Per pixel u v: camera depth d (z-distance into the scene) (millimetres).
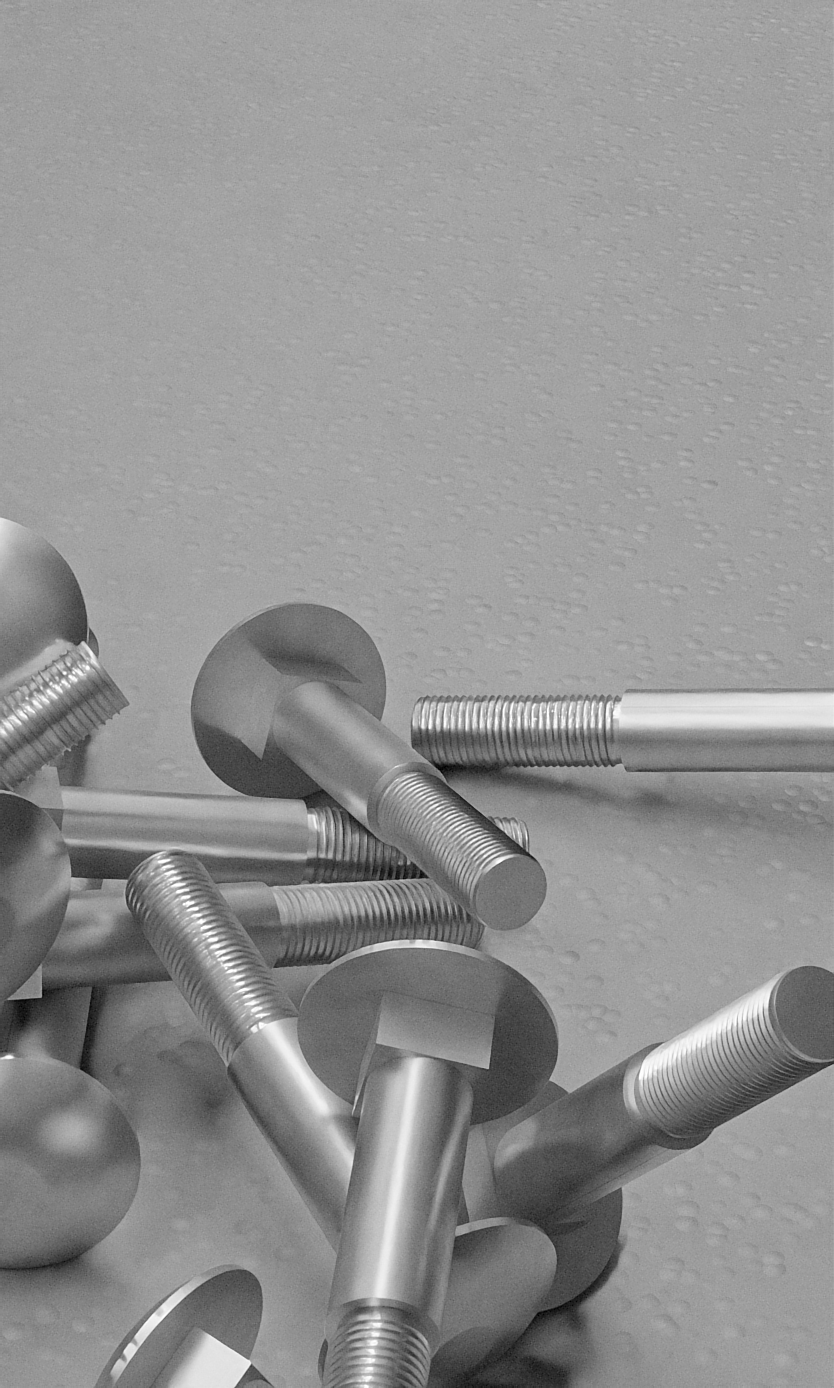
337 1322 269
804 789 384
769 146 540
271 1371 302
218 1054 341
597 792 382
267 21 581
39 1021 322
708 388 468
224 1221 319
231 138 538
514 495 441
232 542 428
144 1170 325
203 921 319
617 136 542
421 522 434
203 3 588
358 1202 276
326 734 356
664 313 487
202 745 371
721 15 588
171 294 489
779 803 381
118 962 327
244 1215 320
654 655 408
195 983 315
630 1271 315
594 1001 349
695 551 429
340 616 375
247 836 350
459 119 546
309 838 353
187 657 405
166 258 499
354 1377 262
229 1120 332
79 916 325
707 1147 330
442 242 506
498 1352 295
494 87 558
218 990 313
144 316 483
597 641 410
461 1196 309
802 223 515
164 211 513
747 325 485
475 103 552
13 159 529
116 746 388
